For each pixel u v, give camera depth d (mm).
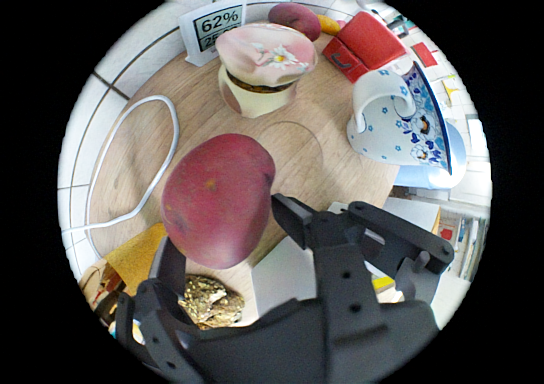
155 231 81
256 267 119
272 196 85
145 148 90
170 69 82
